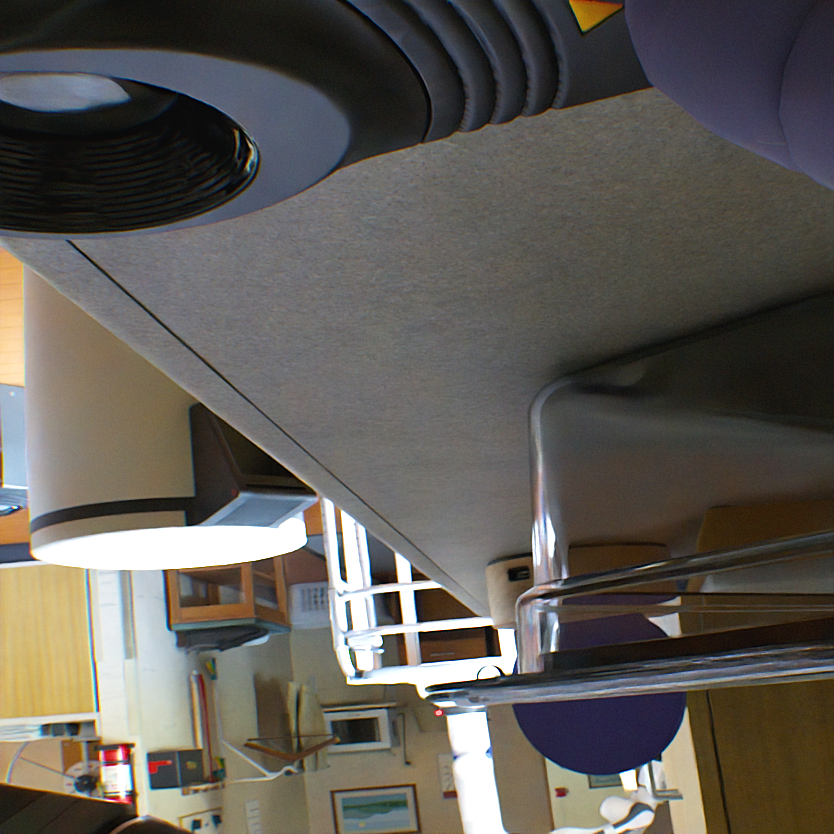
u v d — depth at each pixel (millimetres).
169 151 138
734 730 1090
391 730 6870
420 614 7089
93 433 1589
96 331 1620
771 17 59
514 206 229
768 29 59
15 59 105
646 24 65
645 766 1379
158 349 292
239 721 6013
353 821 7036
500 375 342
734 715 1093
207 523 1572
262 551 1758
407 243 242
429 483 485
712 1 60
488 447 430
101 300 256
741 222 246
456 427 397
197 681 5474
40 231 142
